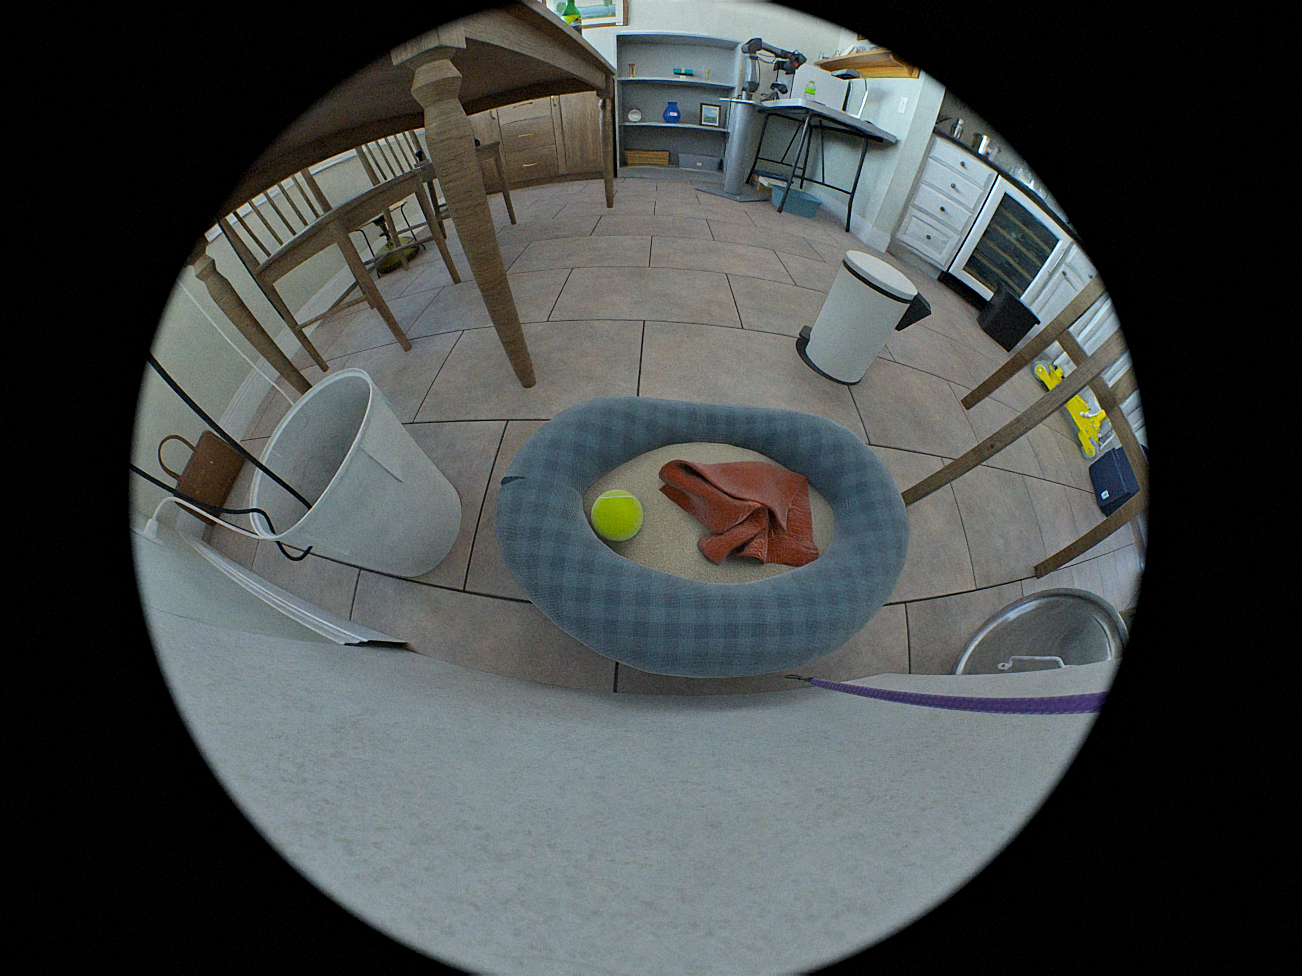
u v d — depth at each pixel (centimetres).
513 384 61.3
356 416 35.0
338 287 94.1
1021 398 71.1
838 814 7.3
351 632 30.7
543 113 108.6
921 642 37.9
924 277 112.9
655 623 28.7
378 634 36.8
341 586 41.9
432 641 39.4
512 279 83.5
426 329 73.7
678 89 107.8
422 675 26.9
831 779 10.6
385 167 83.2
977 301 104.0
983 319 91.8
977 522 47.2
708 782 12.6
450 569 44.5
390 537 32.1
